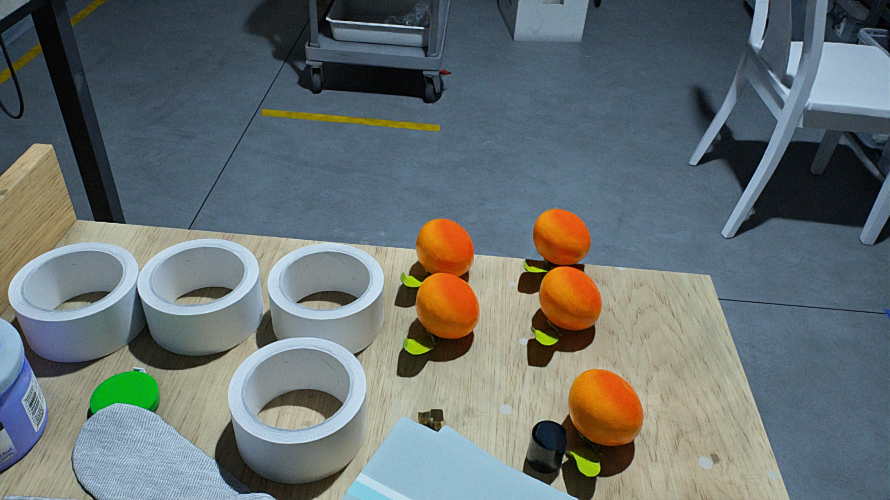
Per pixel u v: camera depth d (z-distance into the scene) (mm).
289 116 2560
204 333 588
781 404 1641
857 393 1682
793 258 2080
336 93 2723
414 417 566
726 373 623
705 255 2066
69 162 2244
